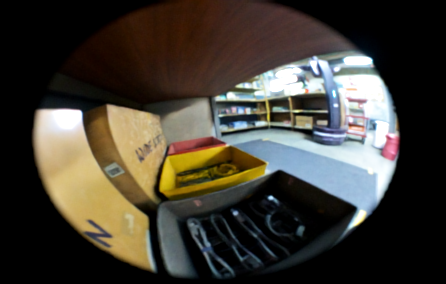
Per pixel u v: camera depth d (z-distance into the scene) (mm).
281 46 121
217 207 224
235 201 239
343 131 617
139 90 365
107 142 135
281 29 54
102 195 61
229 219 182
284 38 83
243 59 224
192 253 74
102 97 211
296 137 1324
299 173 520
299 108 1741
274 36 86
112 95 276
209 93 722
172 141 848
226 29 83
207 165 553
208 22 59
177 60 199
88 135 112
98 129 122
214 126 938
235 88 1901
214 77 388
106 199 63
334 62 804
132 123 234
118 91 285
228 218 203
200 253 77
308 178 440
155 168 330
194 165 528
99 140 126
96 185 61
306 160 651
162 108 751
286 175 239
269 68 279
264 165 306
